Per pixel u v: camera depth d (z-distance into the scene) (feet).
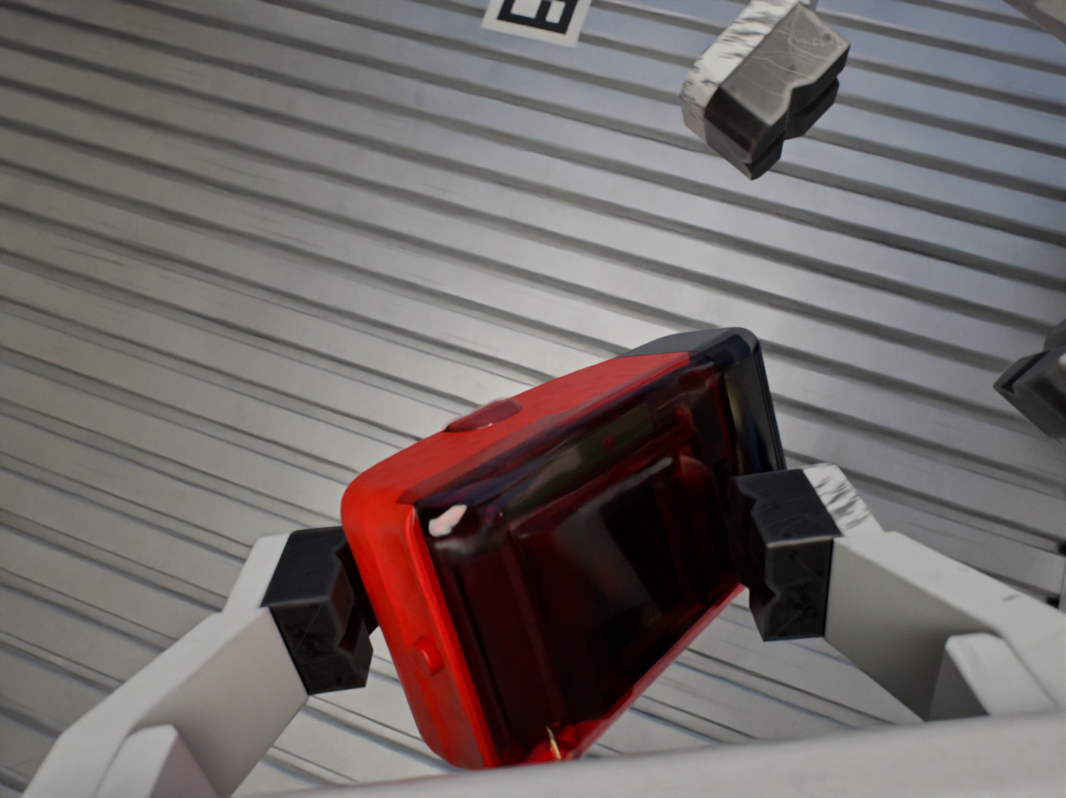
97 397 1.464
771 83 0.307
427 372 1.431
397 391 1.466
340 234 1.528
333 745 1.256
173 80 1.666
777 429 0.410
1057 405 0.277
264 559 0.318
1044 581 1.252
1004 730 0.175
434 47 1.643
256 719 0.292
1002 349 1.367
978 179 1.502
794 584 0.292
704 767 0.178
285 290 1.501
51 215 1.589
